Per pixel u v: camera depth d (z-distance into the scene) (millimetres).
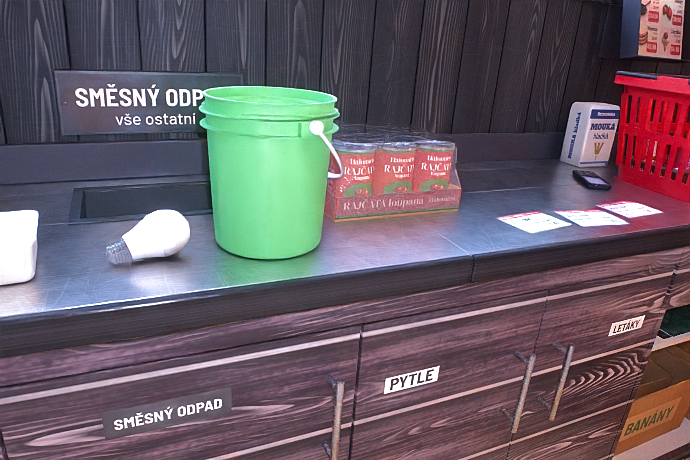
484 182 1084
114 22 854
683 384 1364
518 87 1249
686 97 1004
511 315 851
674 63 1337
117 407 615
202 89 930
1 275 538
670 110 1041
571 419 1058
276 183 610
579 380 1014
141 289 561
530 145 1310
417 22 1079
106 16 846
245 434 712
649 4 1239
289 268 636
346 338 722
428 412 857
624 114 1144
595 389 1053
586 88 1342
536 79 1263
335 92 1062
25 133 860
